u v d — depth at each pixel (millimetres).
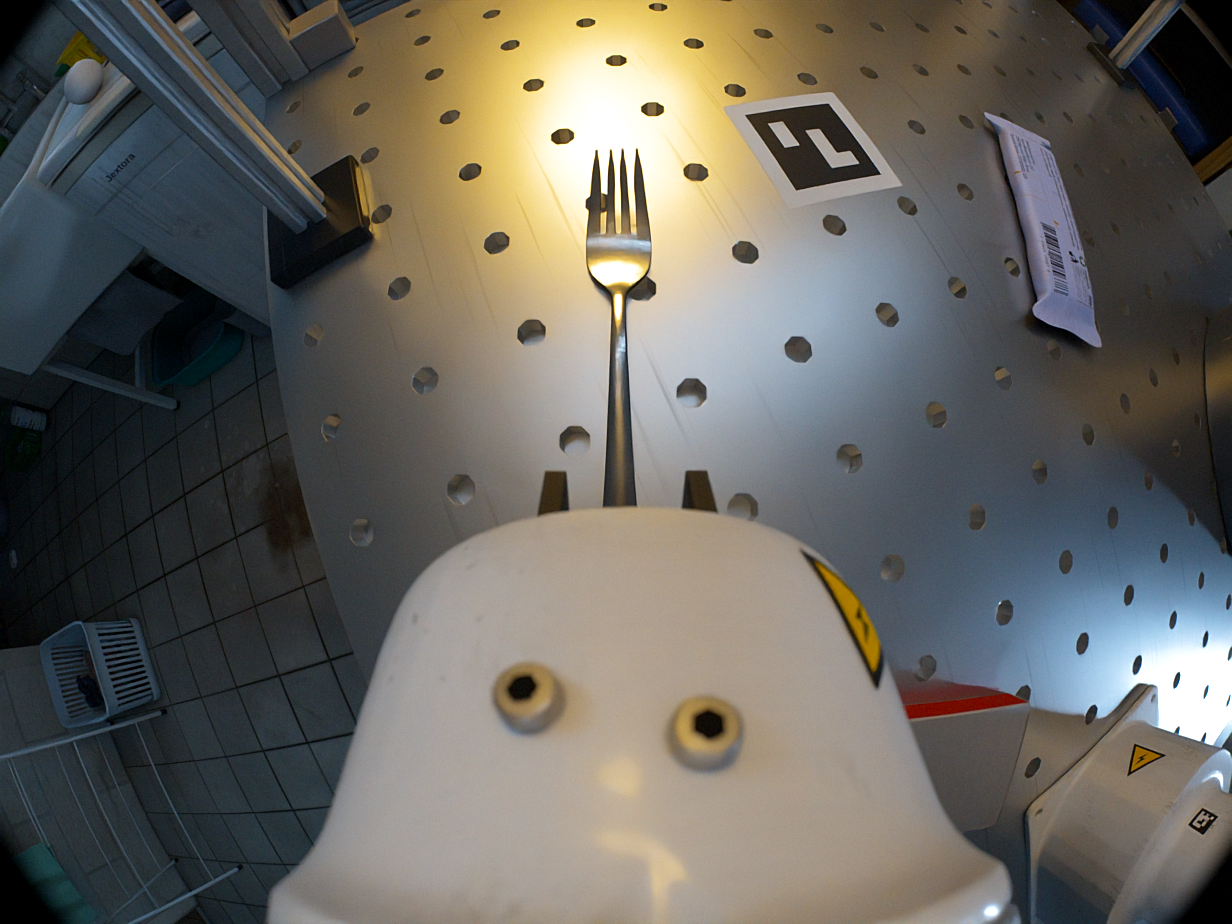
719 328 197
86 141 298
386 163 219
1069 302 181
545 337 199
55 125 307
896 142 210
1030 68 225
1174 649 159
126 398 1163
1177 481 175
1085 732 159
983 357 191
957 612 176
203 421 1129
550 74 224
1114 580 171
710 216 205
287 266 199
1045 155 191
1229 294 191
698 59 222
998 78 221
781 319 197
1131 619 167
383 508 192
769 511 186
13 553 1092
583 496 190
